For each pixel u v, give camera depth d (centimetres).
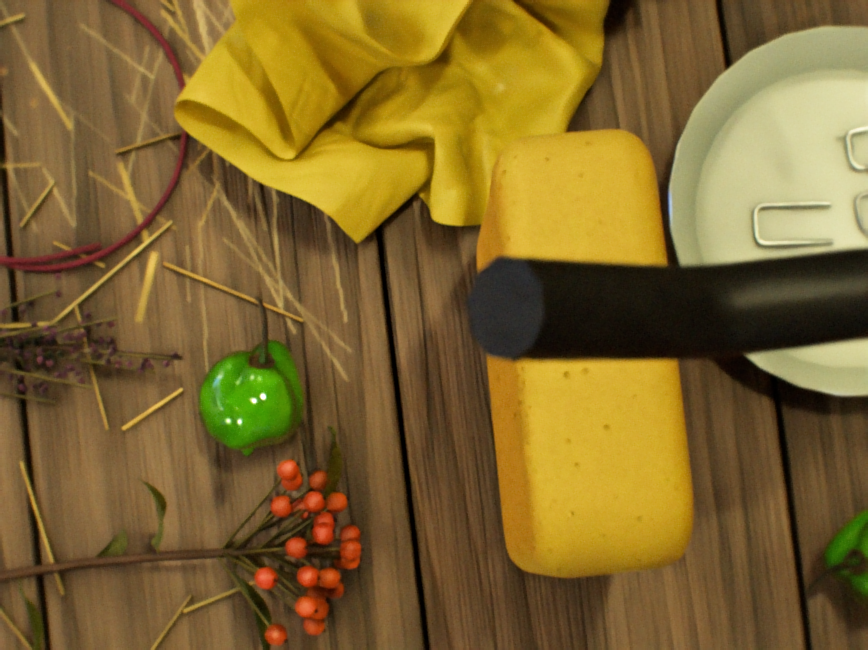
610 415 56.3
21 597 74.5
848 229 76.1
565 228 57.1
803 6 77.7
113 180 76.7
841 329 27.0
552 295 24.2
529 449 56.7
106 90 77.2
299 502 74.9
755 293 26.9
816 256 27.2
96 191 76.7
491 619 74.4
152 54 77.4
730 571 74.6
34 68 77.3
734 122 76.7
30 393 75.6
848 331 27.1
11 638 74.3
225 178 76.7
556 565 57.0
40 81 77.3
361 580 74.6
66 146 76.9
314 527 70.5
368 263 76.3
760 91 76.8
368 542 74.8
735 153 76.5
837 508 74.9
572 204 57.2
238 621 74.4
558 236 57.0
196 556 72.6
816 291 26.9
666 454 56.2
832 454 75.2
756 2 77.7
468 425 75.4
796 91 76.9
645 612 74.4
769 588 74.5
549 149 57.9
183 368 75.7
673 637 74.3
